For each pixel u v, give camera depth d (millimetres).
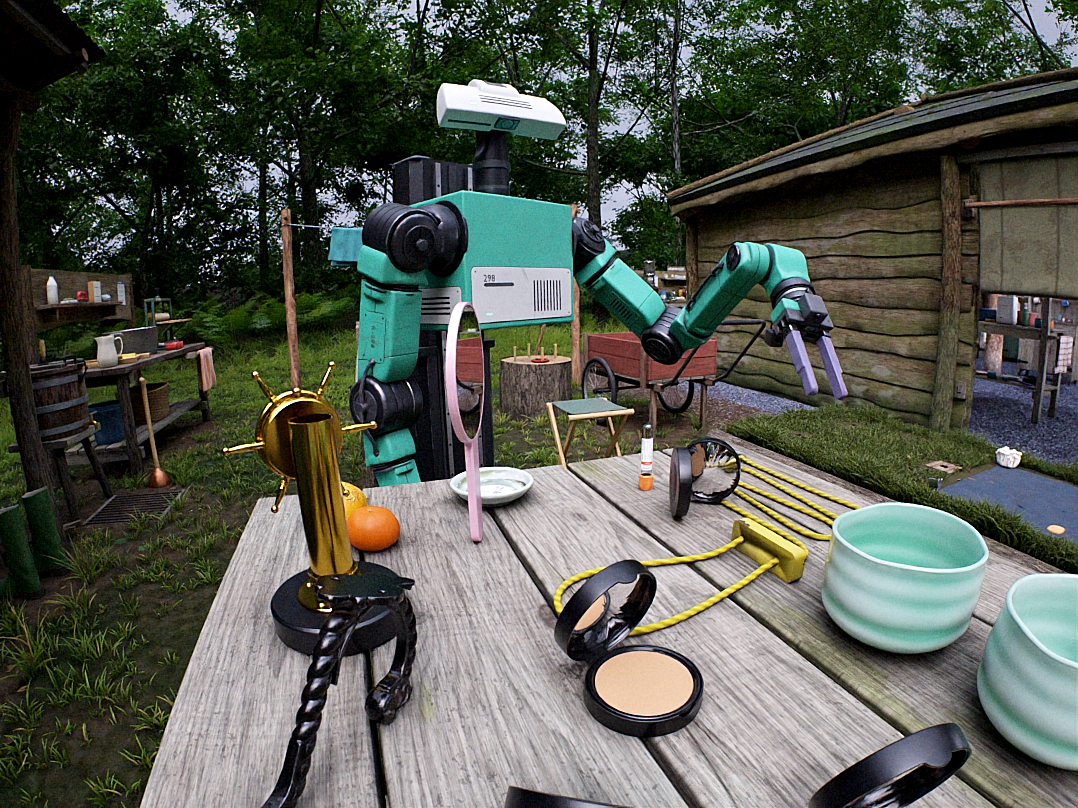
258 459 3240
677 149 15736
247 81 12155
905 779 157
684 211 5453
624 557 464
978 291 2743
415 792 221
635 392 5085
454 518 561
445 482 672
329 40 16437
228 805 197
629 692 278
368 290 730
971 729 206
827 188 3741
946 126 2450
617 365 3708
